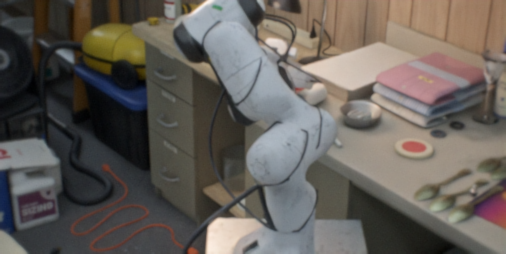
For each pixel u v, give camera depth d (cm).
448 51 264.0
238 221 212.7
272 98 174.3
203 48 178.7
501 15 246.9
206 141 325.7
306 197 179.4
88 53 380.6
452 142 226.5
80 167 381.8
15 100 364.0
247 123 221.1
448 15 263.2
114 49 371.9
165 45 311.3
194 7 335.5
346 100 248.0
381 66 260.3
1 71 341.5
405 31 276.4
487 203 198.6
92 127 423.6
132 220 348.9
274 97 174.4
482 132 231.9
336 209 229.7
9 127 353.4
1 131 352.6
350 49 304.1
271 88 174.1
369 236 237.0
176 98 323.0
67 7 491.5
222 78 177.1
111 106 385.3
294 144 171.2
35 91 366.4
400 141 224.6
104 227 344.1
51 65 472.2
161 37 315.8
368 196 229.4
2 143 346.5
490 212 195.2
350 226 211.2
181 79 315.9
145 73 372.8
